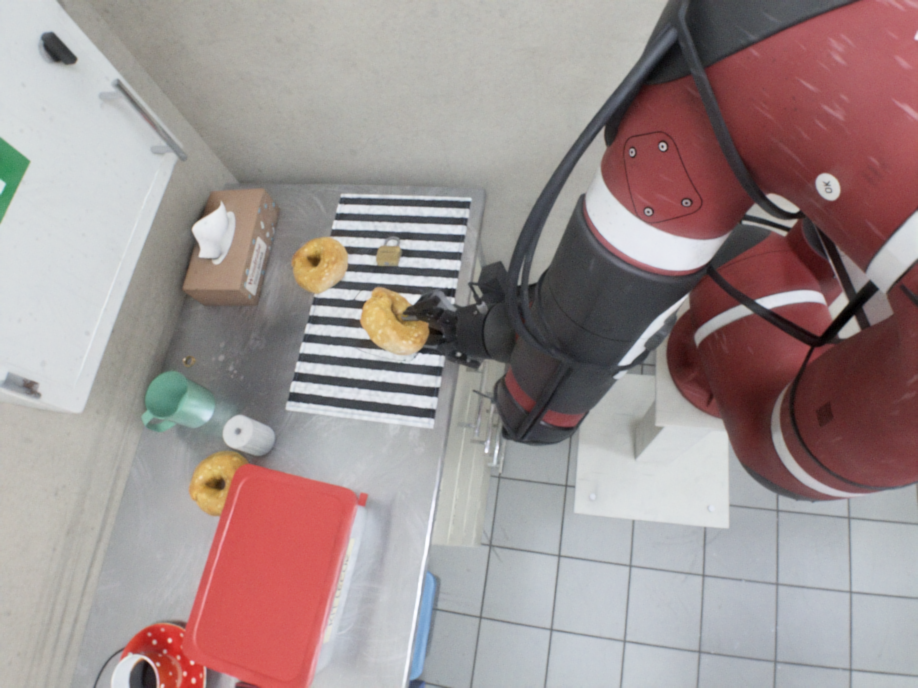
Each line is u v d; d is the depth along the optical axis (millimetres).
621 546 1555
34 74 538
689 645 1436
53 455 790
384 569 818
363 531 843
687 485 1568
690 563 1508
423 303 766
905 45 170
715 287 559
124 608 858
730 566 1487
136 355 944
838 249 494
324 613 708
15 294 548
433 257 986
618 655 1457
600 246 330
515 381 490
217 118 992
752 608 1440
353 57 814
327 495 766
